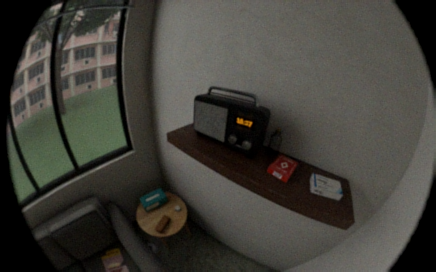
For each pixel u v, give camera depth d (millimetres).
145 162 1069
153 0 552
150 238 999
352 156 297
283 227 557
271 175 347
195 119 468
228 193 714
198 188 892
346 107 279
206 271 794
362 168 275
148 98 915
